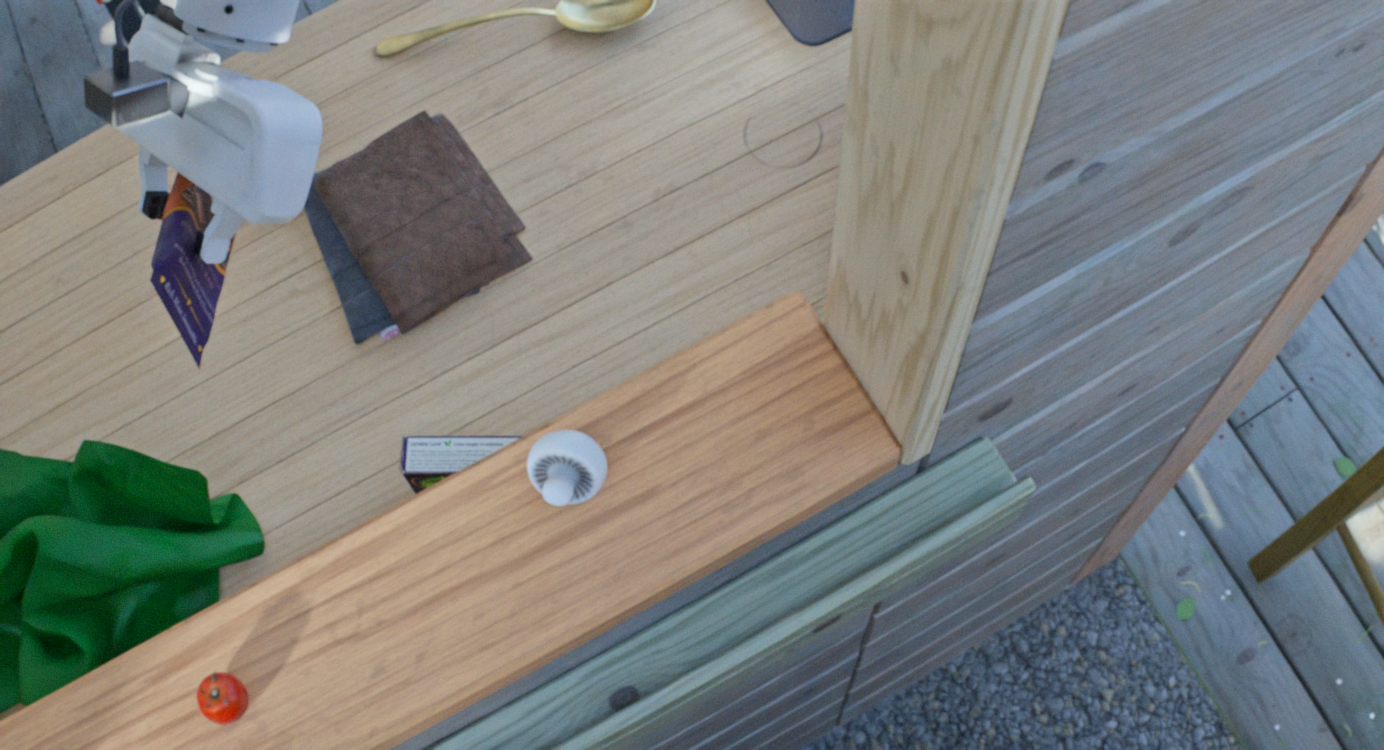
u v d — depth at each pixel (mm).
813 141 1184
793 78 1208
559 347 1123
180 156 921
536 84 1212
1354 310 2099
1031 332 816
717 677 884
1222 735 1873
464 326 1131
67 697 826
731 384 892
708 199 1167
